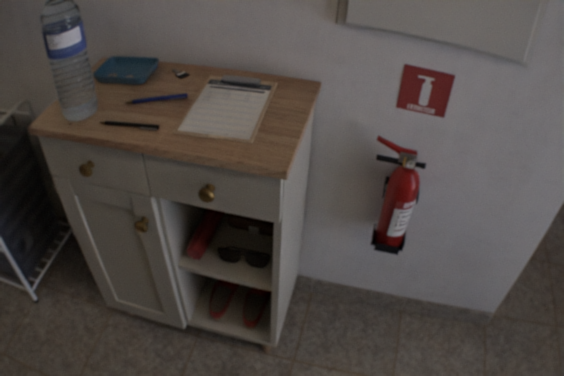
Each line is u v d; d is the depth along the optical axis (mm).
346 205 1329
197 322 1392
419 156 1145
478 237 1283
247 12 982
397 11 874
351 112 1107
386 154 1168
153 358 1436
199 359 1446
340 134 1162
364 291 1575
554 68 867
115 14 1052
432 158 1138
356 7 892
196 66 1090
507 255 1303
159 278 1209
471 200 1197
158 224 1050
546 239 1871
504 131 1022
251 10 976
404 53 960
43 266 1669
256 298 1450
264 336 1369
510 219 1204
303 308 1606
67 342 1445
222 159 838
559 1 758
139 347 1460
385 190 1253
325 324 1562
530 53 861
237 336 1371
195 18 1020
